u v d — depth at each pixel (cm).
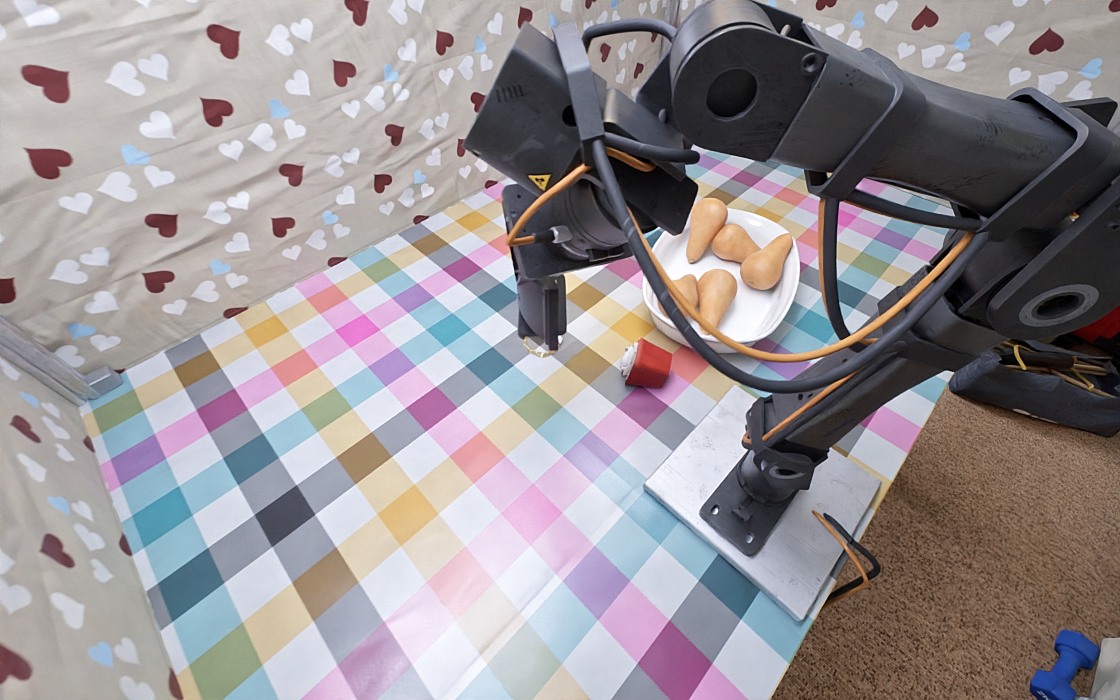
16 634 35.5
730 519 55.6
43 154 55.7
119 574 51.4
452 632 50.6
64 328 66.1
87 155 58.4
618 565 54.8
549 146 25.4
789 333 78.1
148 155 62.6
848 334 29.1
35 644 36.3
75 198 59.7
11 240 57.7
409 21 77.0
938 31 87.4
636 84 126.7
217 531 57.9
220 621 51.5
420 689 47.3
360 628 50.9
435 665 48.6
